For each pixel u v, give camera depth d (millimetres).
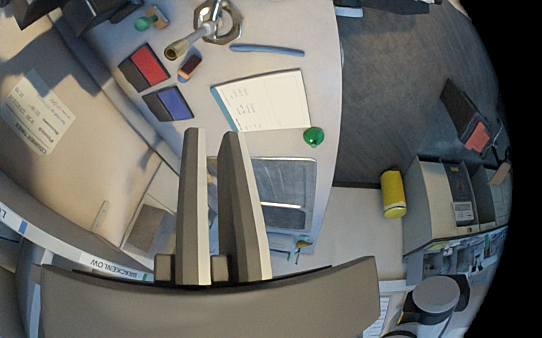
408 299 87
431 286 70
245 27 255
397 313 95
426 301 58
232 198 58
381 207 1490
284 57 283
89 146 424
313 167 515
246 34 267
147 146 620
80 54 325
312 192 633
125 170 543
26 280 130
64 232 217
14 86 186
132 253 552
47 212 253
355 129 1250
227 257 52
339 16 623
